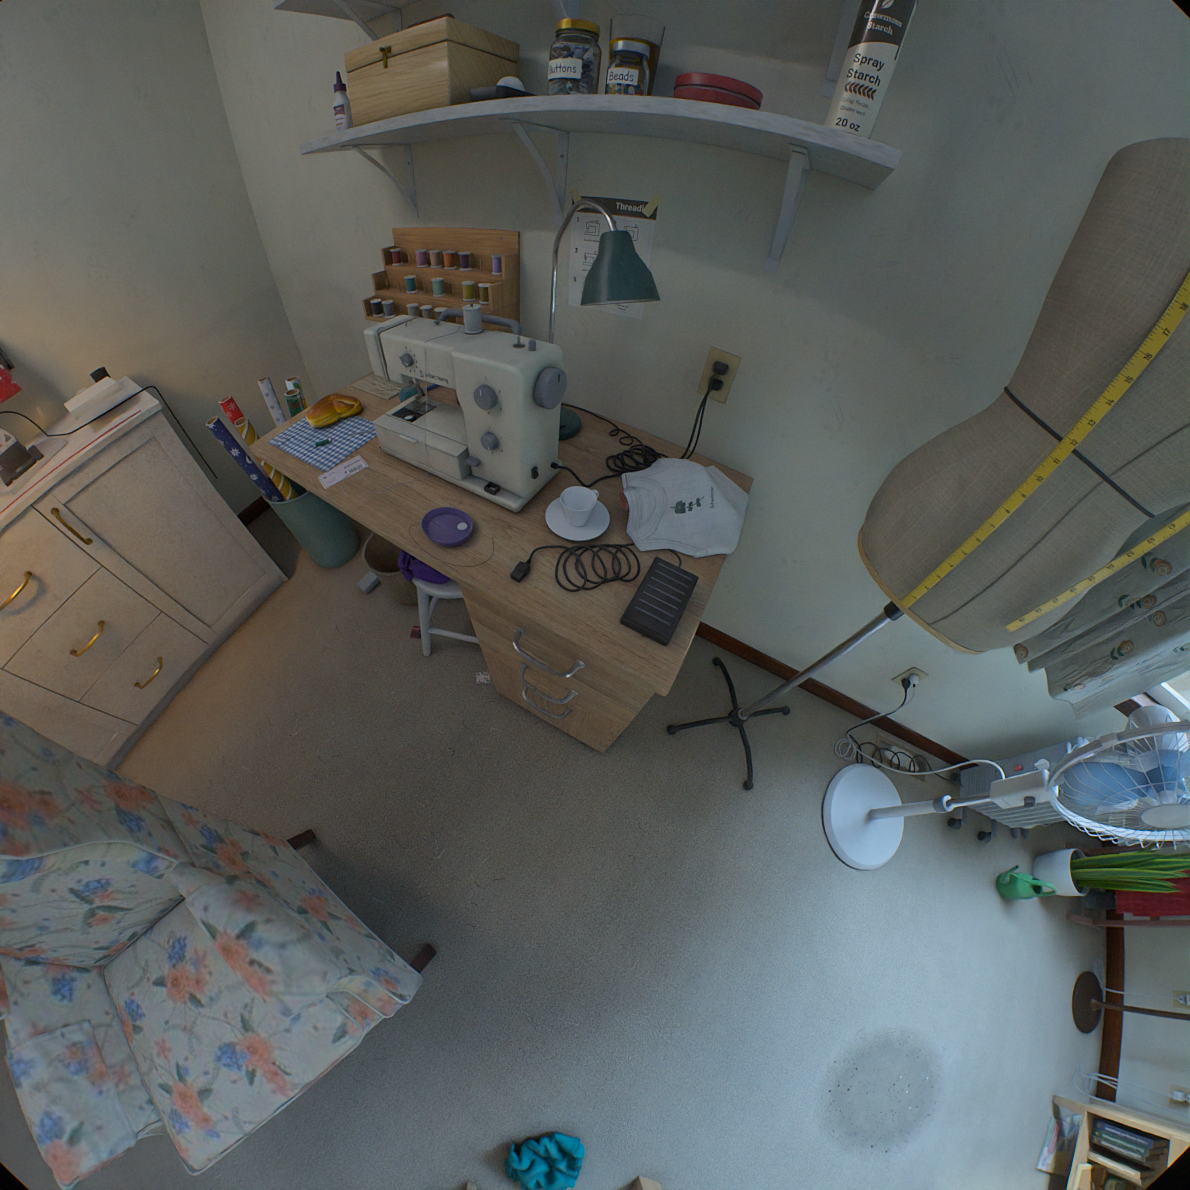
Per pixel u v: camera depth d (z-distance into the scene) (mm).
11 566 436
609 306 730
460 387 553
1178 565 294
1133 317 130
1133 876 508
